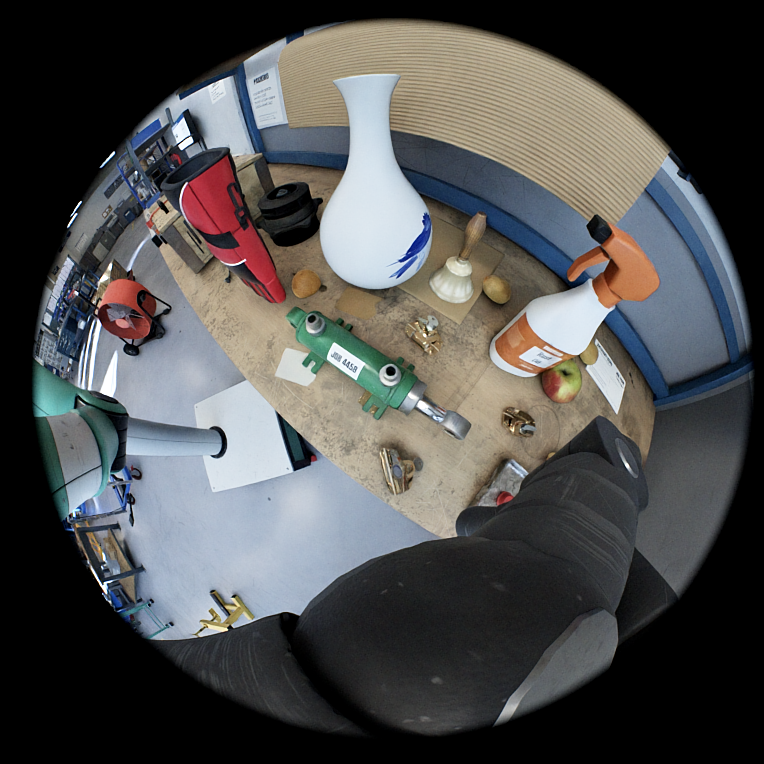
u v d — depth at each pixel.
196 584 0.724
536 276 0.391
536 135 0.090
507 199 0.340
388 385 0.246
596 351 0.305
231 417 0.842
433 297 0.357
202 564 0.810
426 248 0.263
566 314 0.178
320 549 0.965
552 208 0.285
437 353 0.331
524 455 0.297
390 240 0.223
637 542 0.196
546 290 0.383
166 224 0.193
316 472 1.083
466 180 0.357
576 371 0.266
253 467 0.794
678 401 0.261
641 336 0.308
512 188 0.308
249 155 0.252
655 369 0.286
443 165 0.349
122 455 0.121
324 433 0.296
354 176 0.168
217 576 0.803
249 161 0.244
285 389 0.309
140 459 0.955
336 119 0.169
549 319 0.196
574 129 0.053
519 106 0.066
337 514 1.030
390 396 0.256
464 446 0.299
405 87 0.093
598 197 0.103
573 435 0.307
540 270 0.398
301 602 0.837
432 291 0.360
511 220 0.351
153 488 0.913
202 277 0.364
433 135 0.156
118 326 0.806
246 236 0.175
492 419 0.310
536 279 0.389
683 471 0.163
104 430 0.078
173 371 1.173
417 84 0.085
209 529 0.914
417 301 0.354
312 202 0.337
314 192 0.444
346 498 1.056
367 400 0.304
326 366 0.320
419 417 0.307
